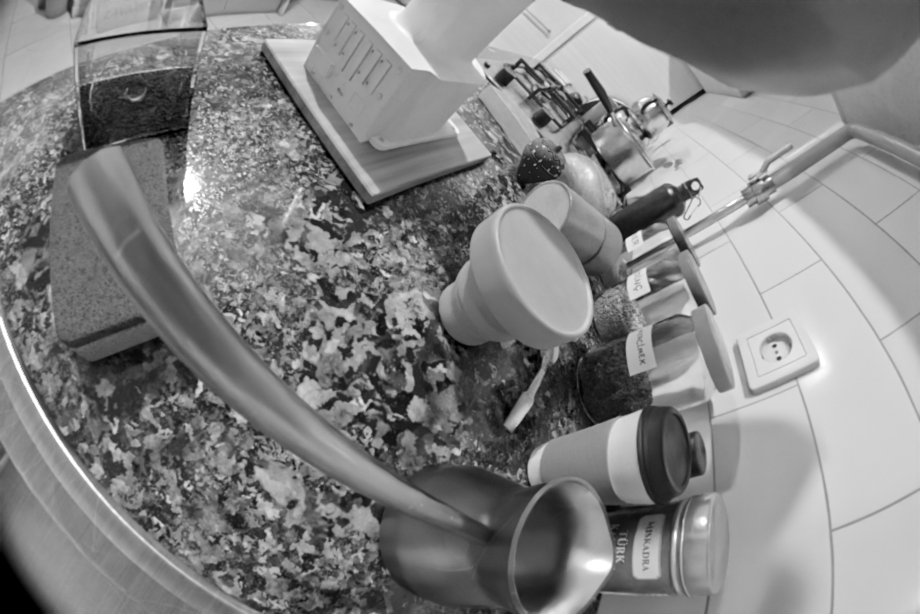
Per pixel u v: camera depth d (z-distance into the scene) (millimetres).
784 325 251
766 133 554
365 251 203
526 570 122
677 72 1235
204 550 60
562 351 307
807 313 241
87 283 54
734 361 287
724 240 451
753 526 141
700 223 476
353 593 91
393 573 104
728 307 351
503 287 154
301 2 1716
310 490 111
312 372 143
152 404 77
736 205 432
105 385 61
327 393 144
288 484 106
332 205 199
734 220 463
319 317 160
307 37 252
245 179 157
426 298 222
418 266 230
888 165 205
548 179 402
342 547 104
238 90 171
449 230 273
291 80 200
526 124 483
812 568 73
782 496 141
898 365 113
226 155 151
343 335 166
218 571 58
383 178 227
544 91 738
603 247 345
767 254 350
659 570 117
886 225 185
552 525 130
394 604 98
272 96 194
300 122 206
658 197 488
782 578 86
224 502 80
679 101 1311
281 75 201
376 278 200
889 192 194
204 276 120
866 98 221
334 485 121
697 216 568
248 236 147
